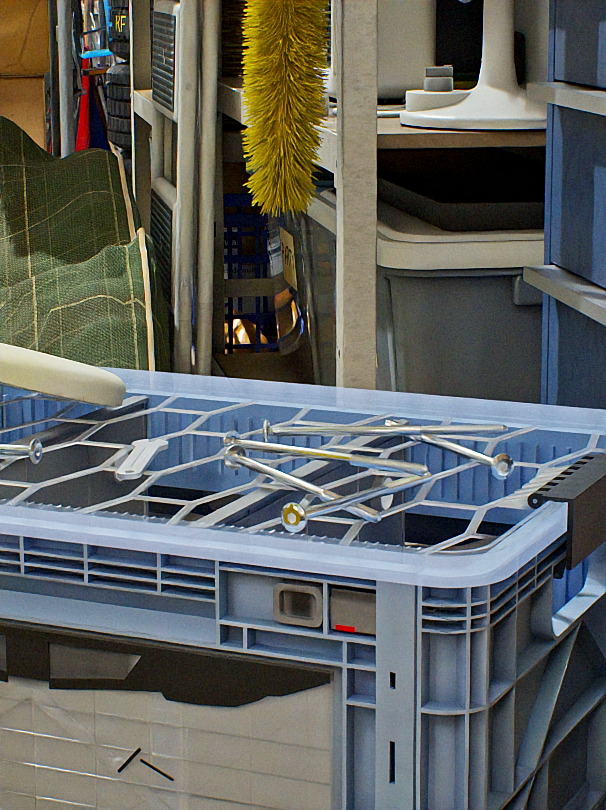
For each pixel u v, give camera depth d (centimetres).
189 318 298.1
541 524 124.5
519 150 352.8
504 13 223.5
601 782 145.9
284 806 145.0
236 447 141.5
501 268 222.0
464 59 282.8
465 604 118.8
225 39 347.0
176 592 126.4
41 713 158.2
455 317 224.5
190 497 170.3
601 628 146.7
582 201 188.1
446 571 117.4
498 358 226.6
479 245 220.8
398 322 227.9
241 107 286.8
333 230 250.3
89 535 126.6
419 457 160.5
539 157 353.3
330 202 260.0
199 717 131.6
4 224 310.4
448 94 222.4
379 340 240.8
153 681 128.0
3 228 309.8
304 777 147.8
